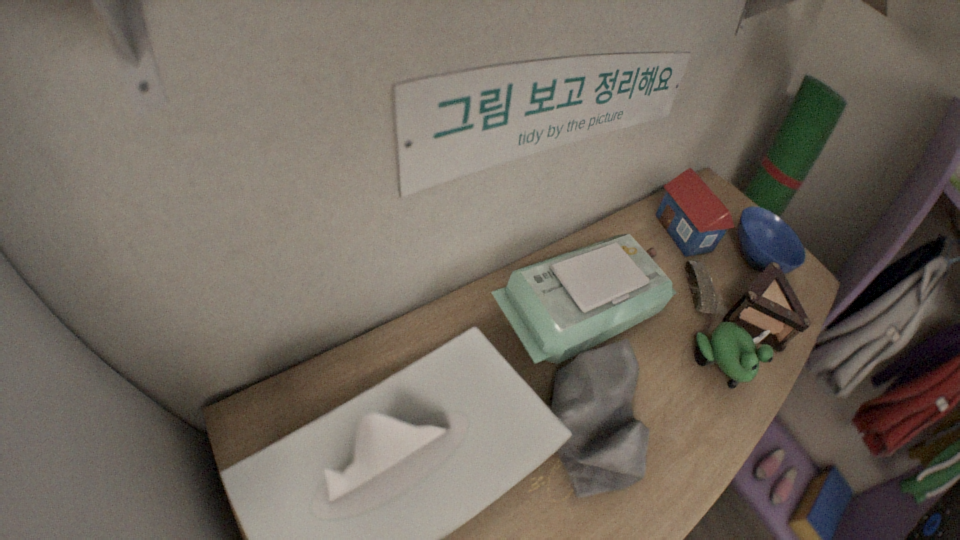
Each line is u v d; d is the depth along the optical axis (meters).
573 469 0.307
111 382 0.207
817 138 0.605
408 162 0.291
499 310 0.429
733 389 0.374
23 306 0.124
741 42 0.460
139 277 0.208
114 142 0.147
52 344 0.146
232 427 0.310
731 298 0.464
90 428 0.155
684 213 0.495
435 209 0.351
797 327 0.368
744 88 0.581
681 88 0.451
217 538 0.243
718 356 0.365
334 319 0.372
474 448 0.244
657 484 0.307
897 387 0.527
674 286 0.471
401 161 0.286
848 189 0.722
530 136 0.350
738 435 0.337
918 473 0.437
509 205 0.414
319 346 0.387
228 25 0.152
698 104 0.512
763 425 0.343
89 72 0.114
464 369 0.283
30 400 0.105
